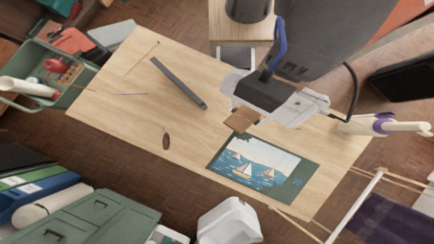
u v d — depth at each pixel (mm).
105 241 785
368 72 1245
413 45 1252
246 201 1210
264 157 480
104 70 496
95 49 765
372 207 762
